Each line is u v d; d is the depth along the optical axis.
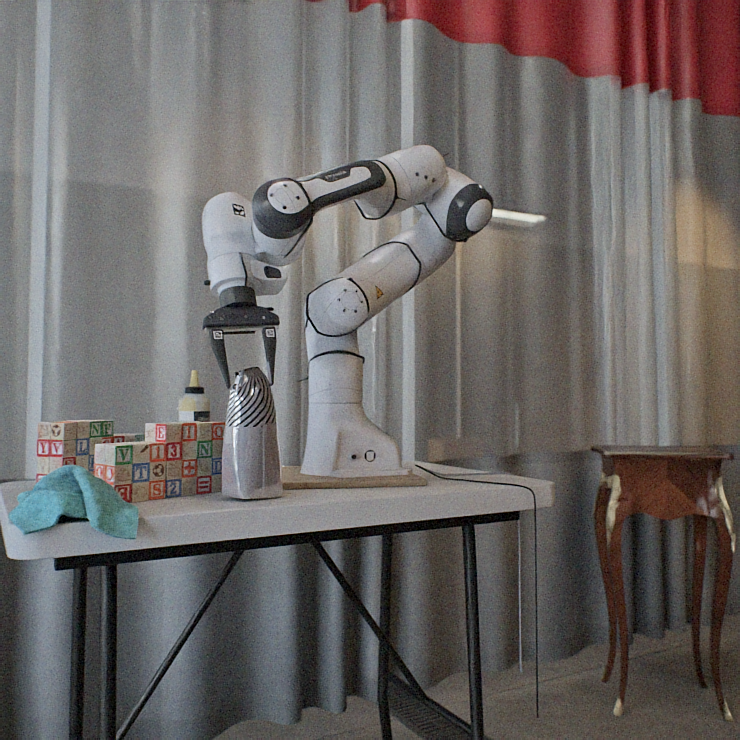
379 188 1.291
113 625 1.071
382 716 1.686
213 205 1.253
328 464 1.384
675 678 2.308
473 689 1.371
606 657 2.493
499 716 2.036
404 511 1.207
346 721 2.005
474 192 1.401
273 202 1.173
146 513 1.029
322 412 1.411
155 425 1.202
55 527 0.946
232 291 1.209
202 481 1.233
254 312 1.224
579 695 2.178
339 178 1.244
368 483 1.314
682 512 2.054
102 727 1.051
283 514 1.102
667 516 2.060
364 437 1.409
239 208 1.260
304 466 1.425
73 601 1.351
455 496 1.259
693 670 2.375
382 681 1.677
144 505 1.103
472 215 1.407
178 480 1.198
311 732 1.940
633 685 2.253
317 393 1.420
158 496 1.168
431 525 1.301
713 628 2.030
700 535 2.250
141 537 0.999
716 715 2.041
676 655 2.512
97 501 0.971
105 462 1.129
